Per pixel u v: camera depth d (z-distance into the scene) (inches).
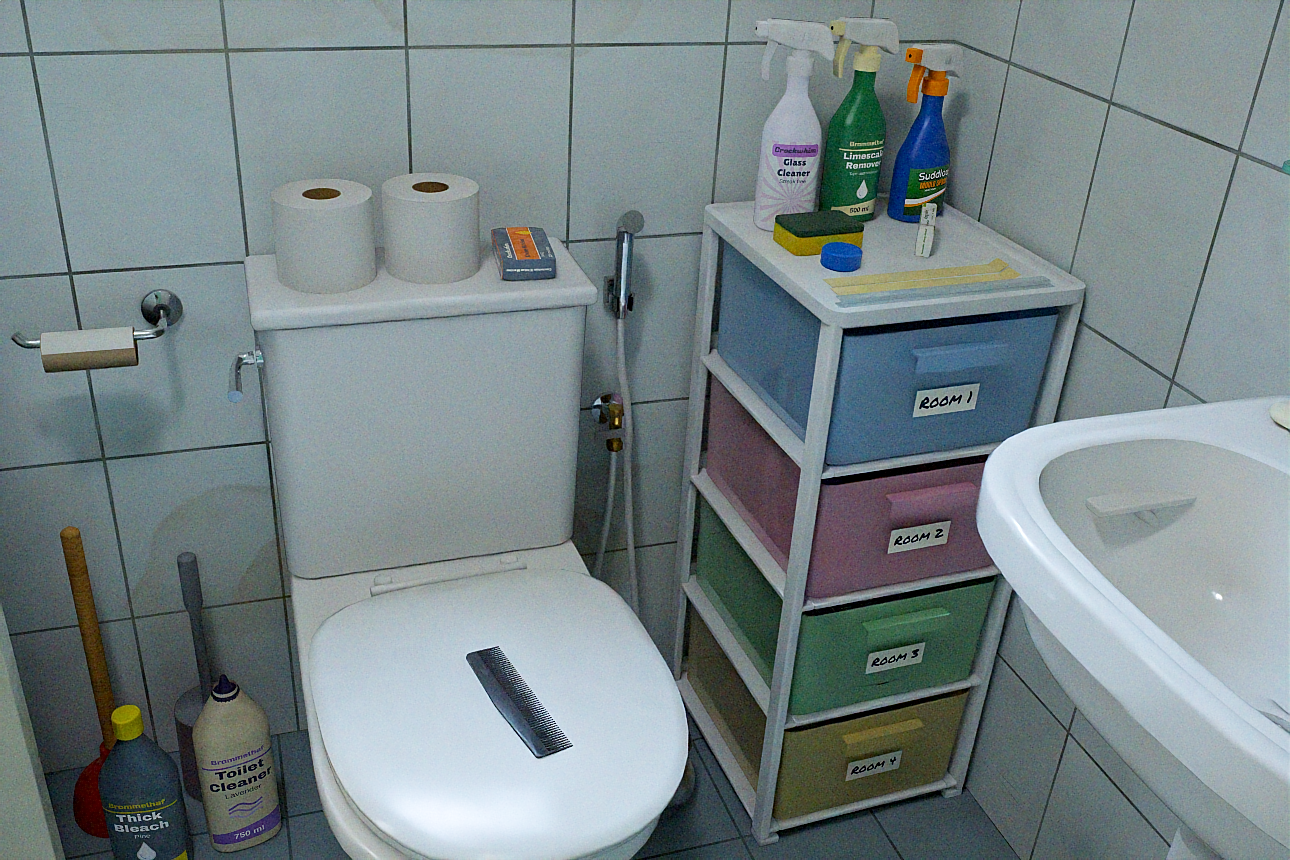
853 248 56.51
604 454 69.43
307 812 66.54
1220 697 29.26
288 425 54.46
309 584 58.60
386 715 48.24
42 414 58.18
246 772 61.67
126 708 57.96
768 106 62.36
